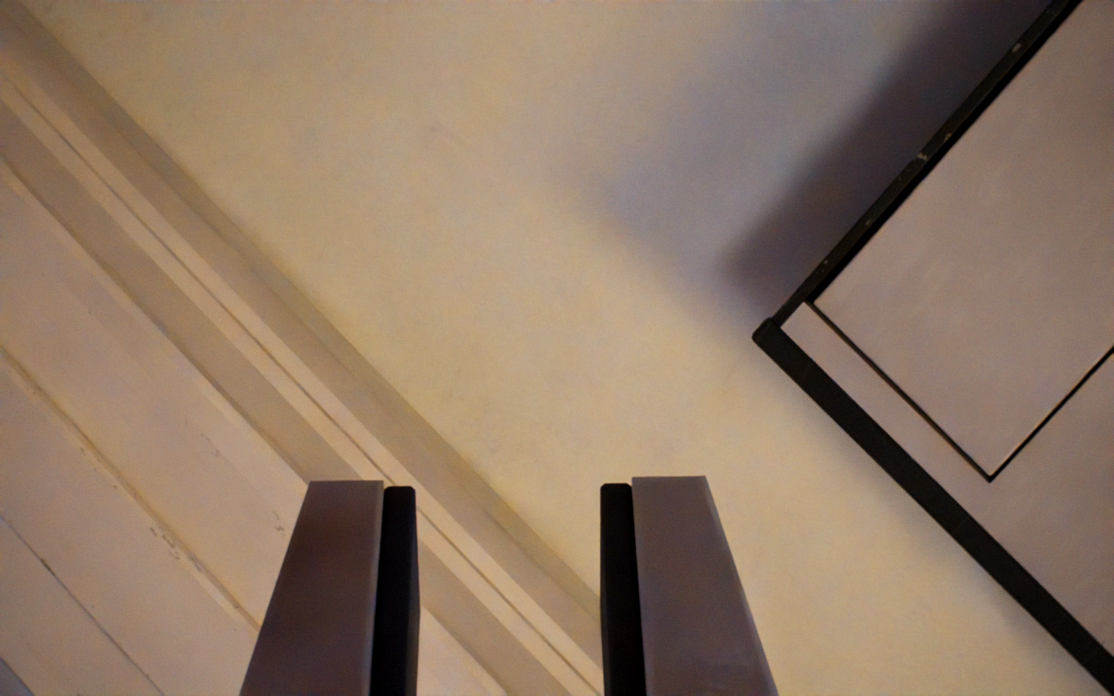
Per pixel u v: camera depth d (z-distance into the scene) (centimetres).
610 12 134.3
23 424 126.1
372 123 139.9
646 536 16.8
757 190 132.4
